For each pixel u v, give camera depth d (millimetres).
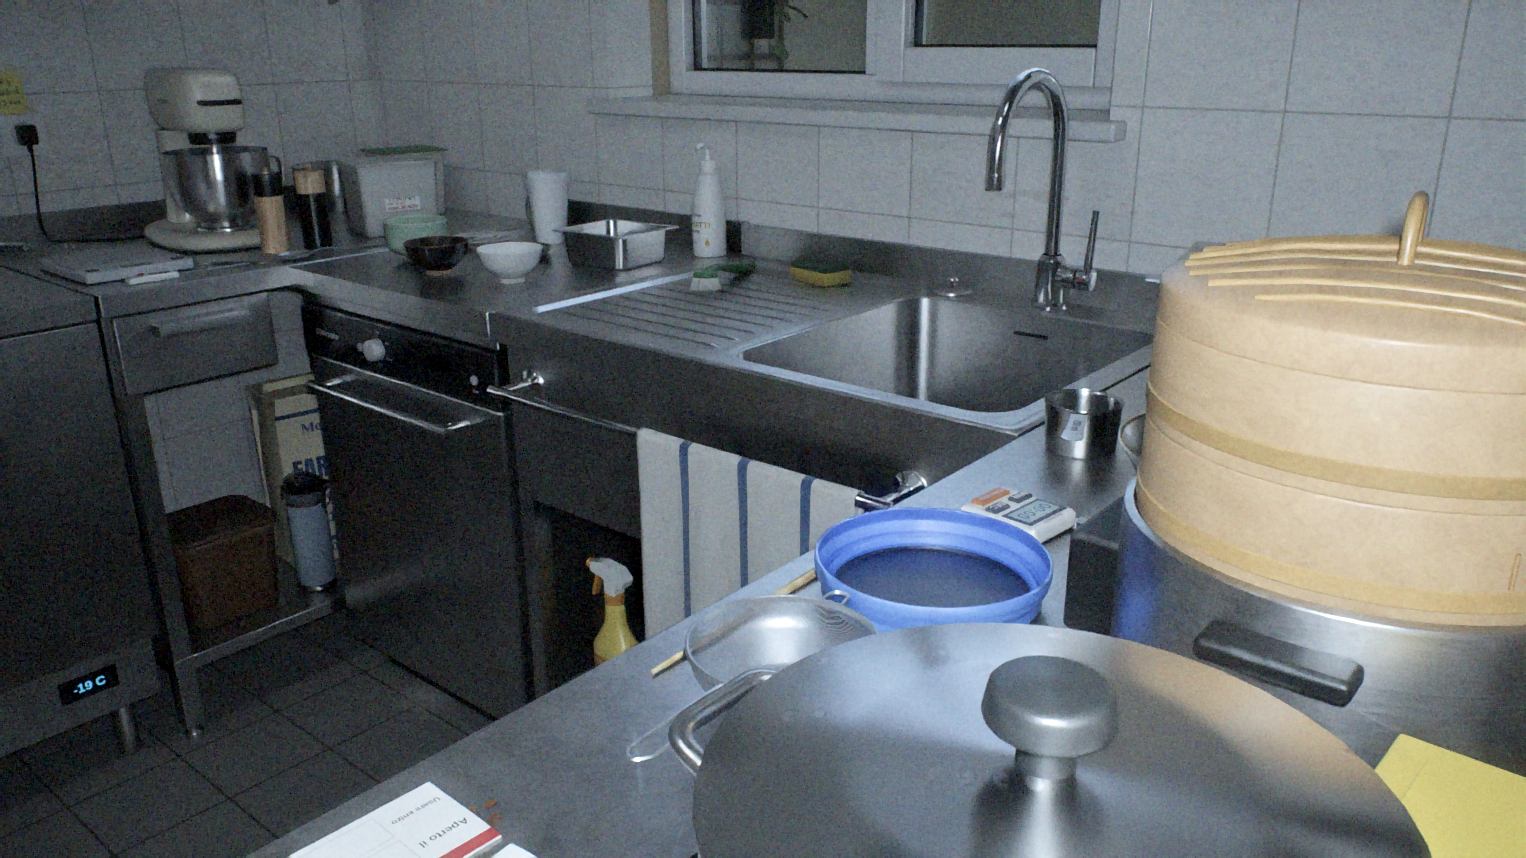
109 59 2489
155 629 2126
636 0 2415
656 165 2377
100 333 1996
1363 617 590
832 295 1913
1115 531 768
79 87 2456
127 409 2038
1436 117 1466
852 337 1779
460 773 680
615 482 1717
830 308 1831
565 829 631
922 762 340
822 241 2103
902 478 1352
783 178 2171
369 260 2230
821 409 1411
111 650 2072
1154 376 692
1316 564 599
